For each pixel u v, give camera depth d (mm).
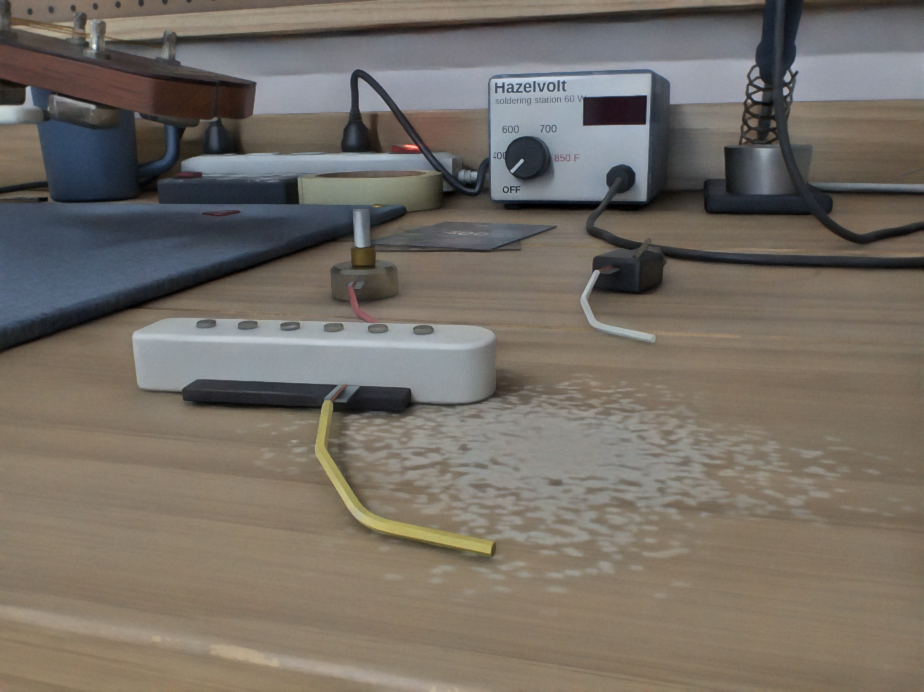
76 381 201
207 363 186
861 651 94
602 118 530
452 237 428
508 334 237
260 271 351
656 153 552
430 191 577
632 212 538
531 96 541
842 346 217
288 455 153
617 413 171
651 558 115
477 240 415
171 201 631
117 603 106
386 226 491
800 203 503
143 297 288
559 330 240
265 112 806
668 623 100
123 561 117
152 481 143
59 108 318
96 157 692
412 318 260
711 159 666
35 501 136
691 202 598
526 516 128
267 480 143
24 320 238
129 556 118
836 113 633
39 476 146
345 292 287
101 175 698
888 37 644
